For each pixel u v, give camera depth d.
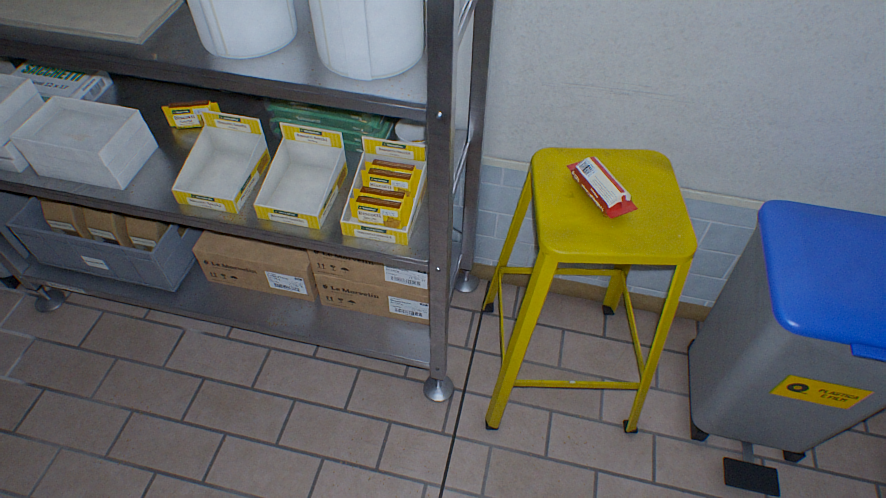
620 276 1.505
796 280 1.032
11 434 1.439
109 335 1.617
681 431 1.453
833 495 1.358
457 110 1.294
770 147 1.180
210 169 1.227
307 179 1.210
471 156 1.325
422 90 0.816
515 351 1.208
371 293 1.398
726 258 1.441
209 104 1.278
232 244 1.446
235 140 1.228
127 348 1.592
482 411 1.483
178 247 1.483
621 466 1.397
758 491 1.331
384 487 1.364
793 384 1.134
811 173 1.204
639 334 1.628
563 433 1.448
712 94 1.121
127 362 1.565
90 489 1.358
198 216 1.147
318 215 1.102
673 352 1.593
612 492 1.359
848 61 1.014
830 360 1.043
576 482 1.373
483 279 1.745
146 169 1.231
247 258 1.418
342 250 1.114
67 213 1.478
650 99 1.161
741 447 1.428
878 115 1.076
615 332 1.632
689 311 1.631
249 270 1.450
